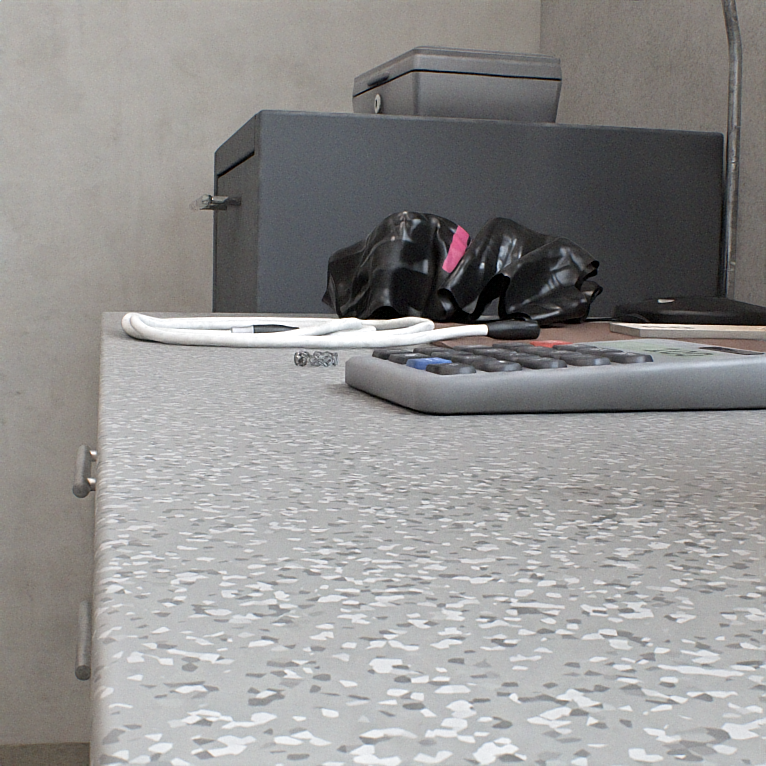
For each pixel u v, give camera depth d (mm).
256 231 1212
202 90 1816
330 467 316
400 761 131
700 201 1298
